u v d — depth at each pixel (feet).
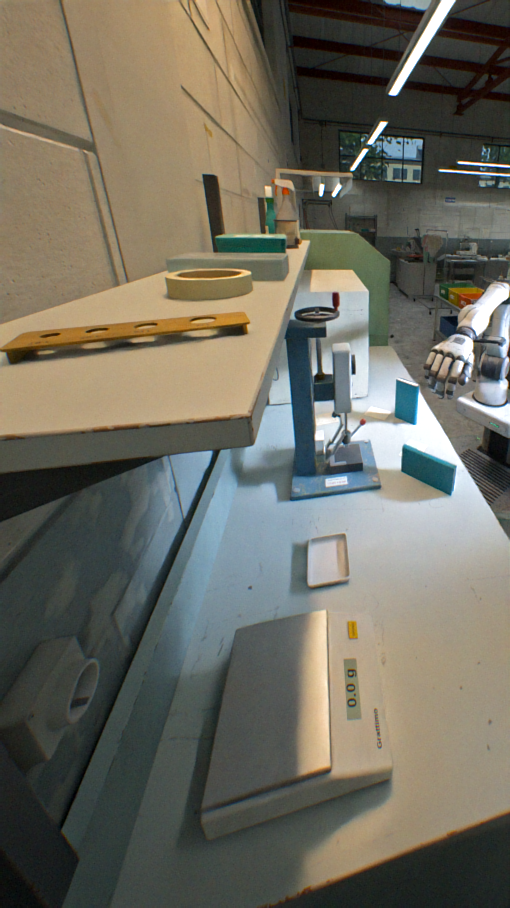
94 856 1.100
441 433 3.884
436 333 14.467
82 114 1.417
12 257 1.063
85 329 0.815
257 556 2.395
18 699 0.968
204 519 2.195
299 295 3.921
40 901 0.886
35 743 0.966
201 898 1.184
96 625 1.366
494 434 6.012
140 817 1.340
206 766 1.470
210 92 3.232
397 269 27.949
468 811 1.378
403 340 14.784
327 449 3.212
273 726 1.425
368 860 1.265
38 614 1.098
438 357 3.060
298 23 19.149
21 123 1.129
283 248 2.142
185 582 1.870
